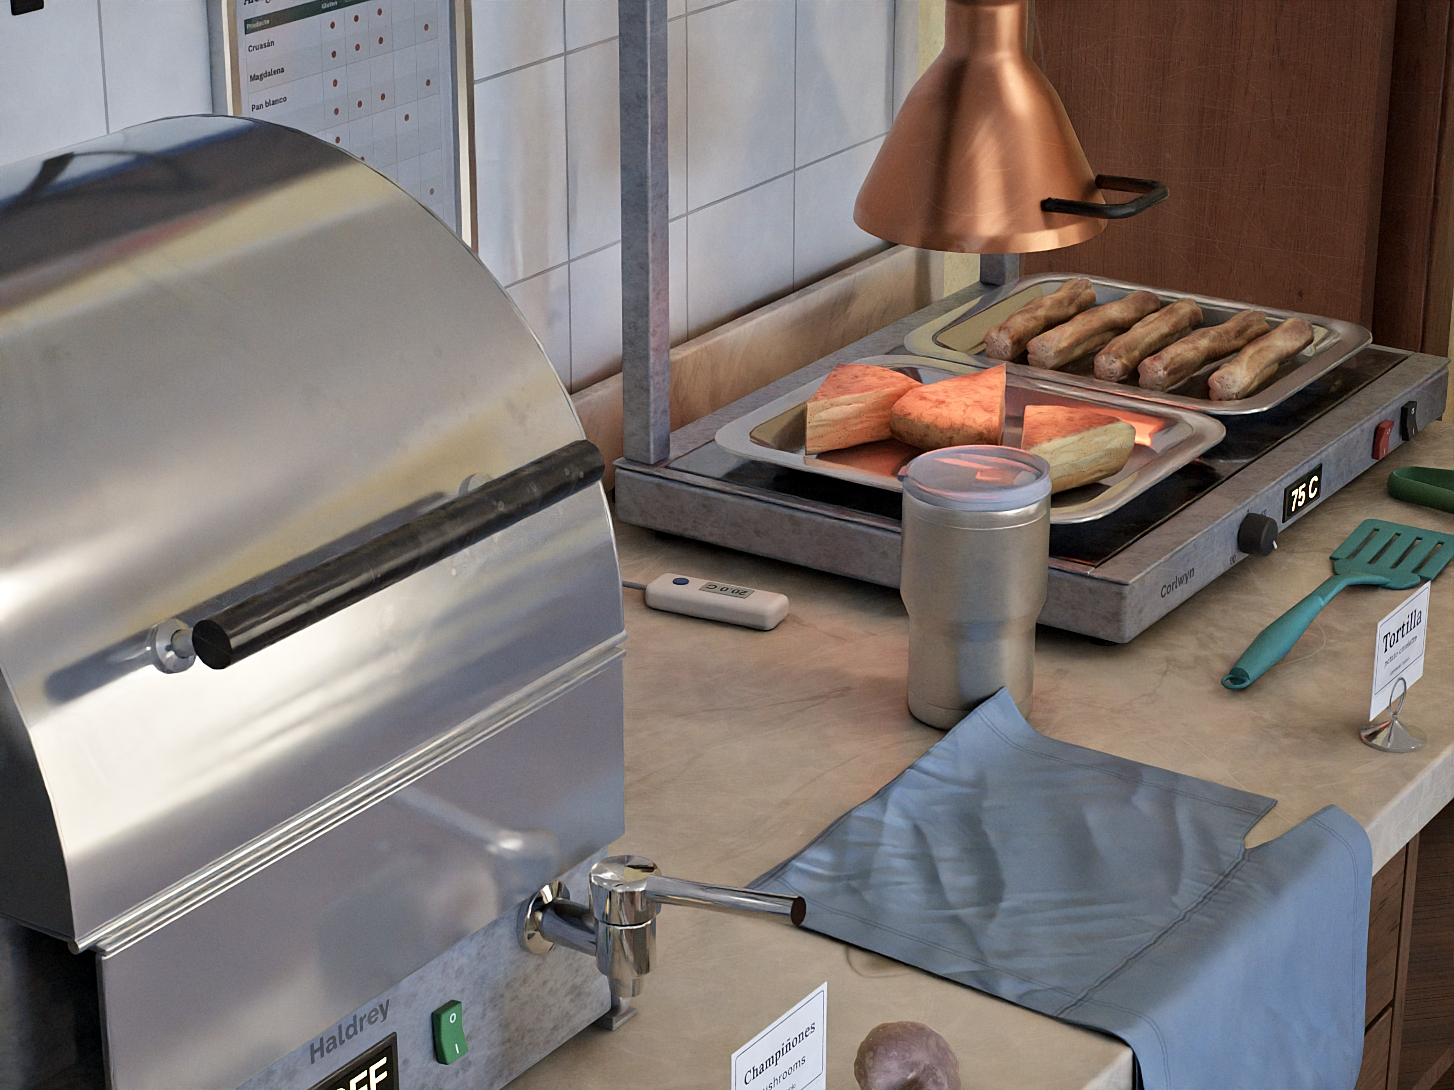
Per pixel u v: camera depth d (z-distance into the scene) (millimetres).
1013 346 2422
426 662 1402
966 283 2825
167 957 1280
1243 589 2180
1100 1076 1594
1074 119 3909
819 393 2241
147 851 1268
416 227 1496
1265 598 2165
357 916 1382
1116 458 2199
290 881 1338
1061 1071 1597
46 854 1234
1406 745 1941
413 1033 1473
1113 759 1926
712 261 2461
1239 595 2170
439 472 1422
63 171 1466
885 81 2625
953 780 1894
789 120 2513
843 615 2137
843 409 2241
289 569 1340
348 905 1375
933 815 1855
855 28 2568
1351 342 2428
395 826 1392
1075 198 2133
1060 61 3895
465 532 1343
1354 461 2329
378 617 1376
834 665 2061
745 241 2495
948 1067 1546
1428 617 2135
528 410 1476
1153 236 3898
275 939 1337
